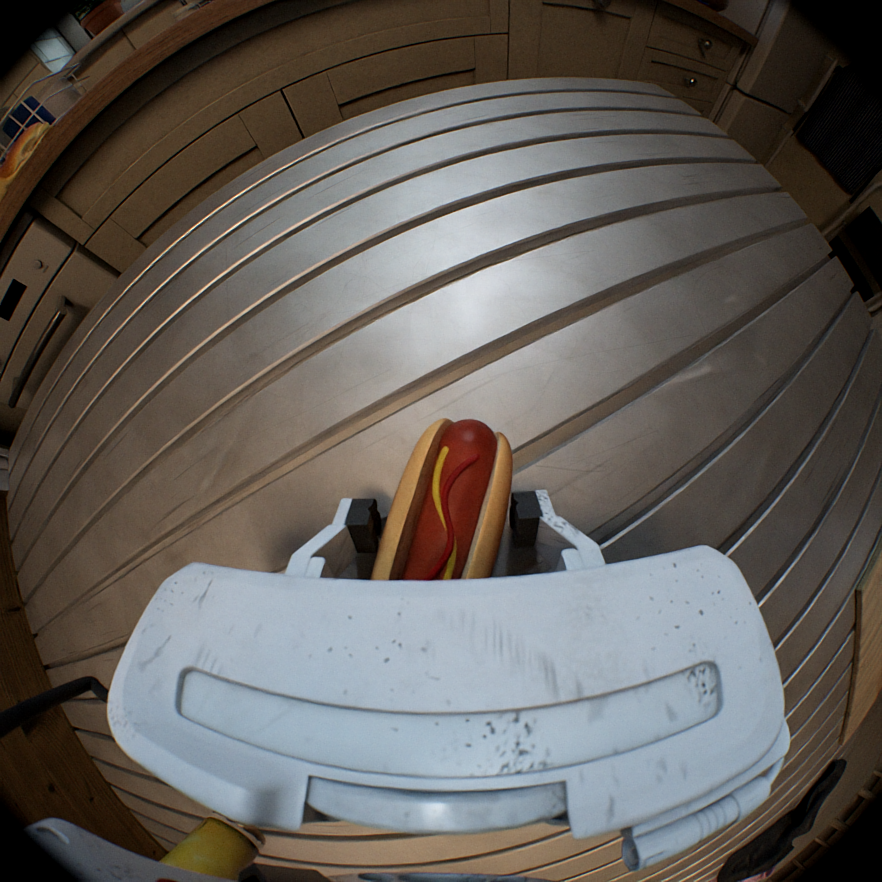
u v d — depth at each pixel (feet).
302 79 0.808
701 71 0.881
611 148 0.604
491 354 0.570
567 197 0.576
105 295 0.725
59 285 0.814
